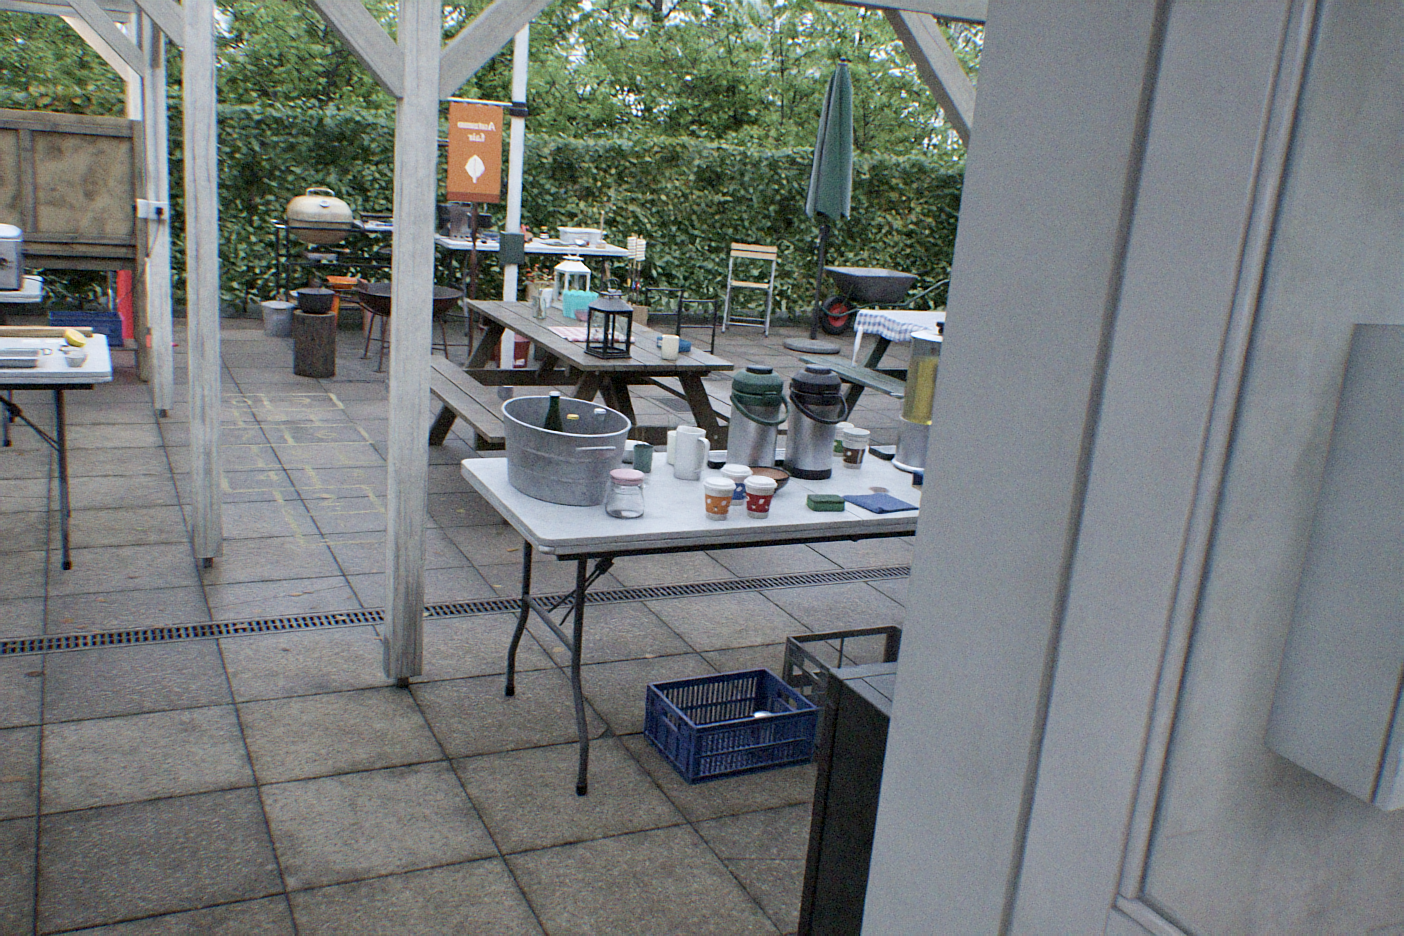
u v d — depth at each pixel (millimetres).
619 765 3527
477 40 3429
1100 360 1187
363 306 8565
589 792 3371
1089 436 1207
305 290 8050
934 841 1462
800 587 5074
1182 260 1043
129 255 7433
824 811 2204
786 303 13054
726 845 3176
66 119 7105
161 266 6608
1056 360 1248
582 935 2773
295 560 4879
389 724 3646
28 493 5389
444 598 4630
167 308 6676
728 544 3326
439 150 10652
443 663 4083
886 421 8337
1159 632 1085
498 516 5639
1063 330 1238
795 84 23740
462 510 5673
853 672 2163
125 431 6488
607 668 4154
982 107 1334
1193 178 1030
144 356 7575
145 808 3112
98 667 3841
